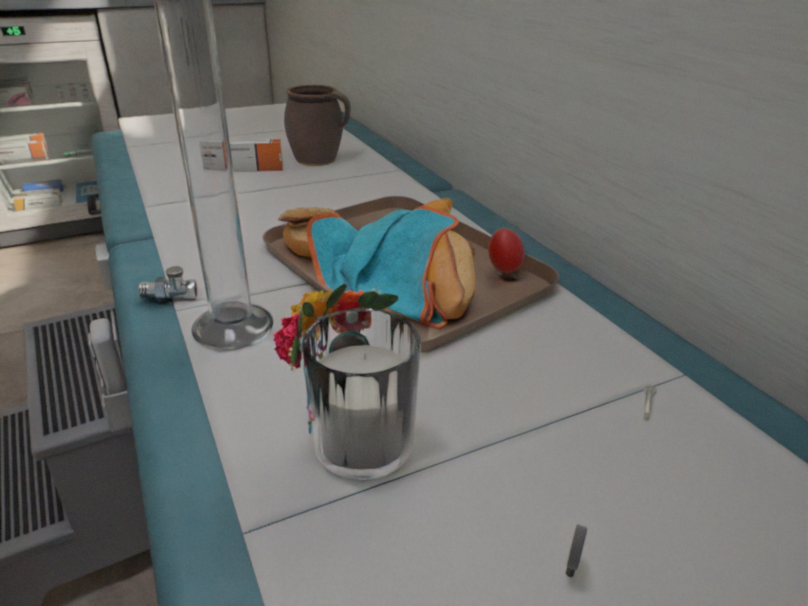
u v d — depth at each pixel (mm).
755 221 696
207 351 693
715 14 686
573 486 533
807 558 476
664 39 753
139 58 2237
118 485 1075
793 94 627
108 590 1184
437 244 765
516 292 817
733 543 486
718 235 744
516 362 686
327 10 1758
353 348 555
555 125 971
